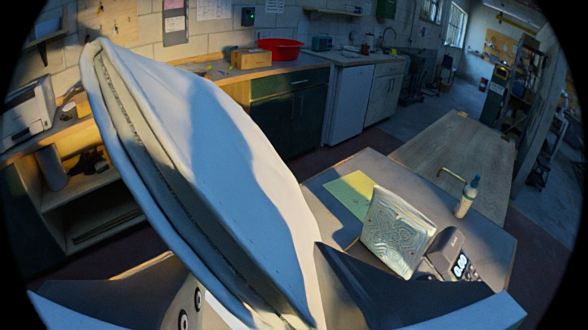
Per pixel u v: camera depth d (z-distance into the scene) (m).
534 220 1.881
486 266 0.494
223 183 0.080
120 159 0.063
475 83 7.123
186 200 0.069
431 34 4.609
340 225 0.610
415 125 3.411
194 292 0.067
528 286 1.254
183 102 0.093
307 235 0.135
